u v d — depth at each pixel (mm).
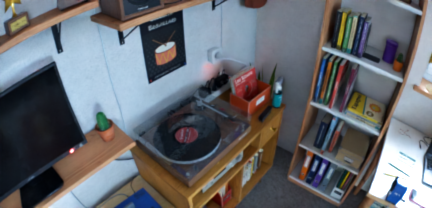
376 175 955
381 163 1007
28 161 615
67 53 752
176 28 1133
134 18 667
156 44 1079
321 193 1614
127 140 911
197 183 971
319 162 1517
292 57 1618
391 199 813
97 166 799
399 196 778
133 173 1282
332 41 1107
